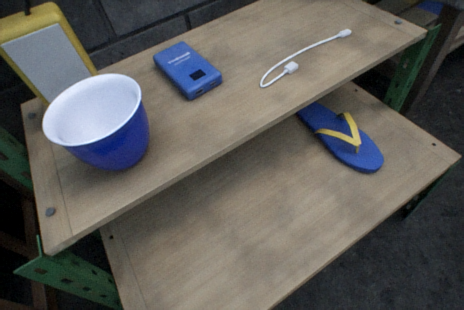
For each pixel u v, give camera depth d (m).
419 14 0.894
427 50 0.530
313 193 0.530
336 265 0.703
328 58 0.469
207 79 0.438
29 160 0.415
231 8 0.794
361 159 0.545
